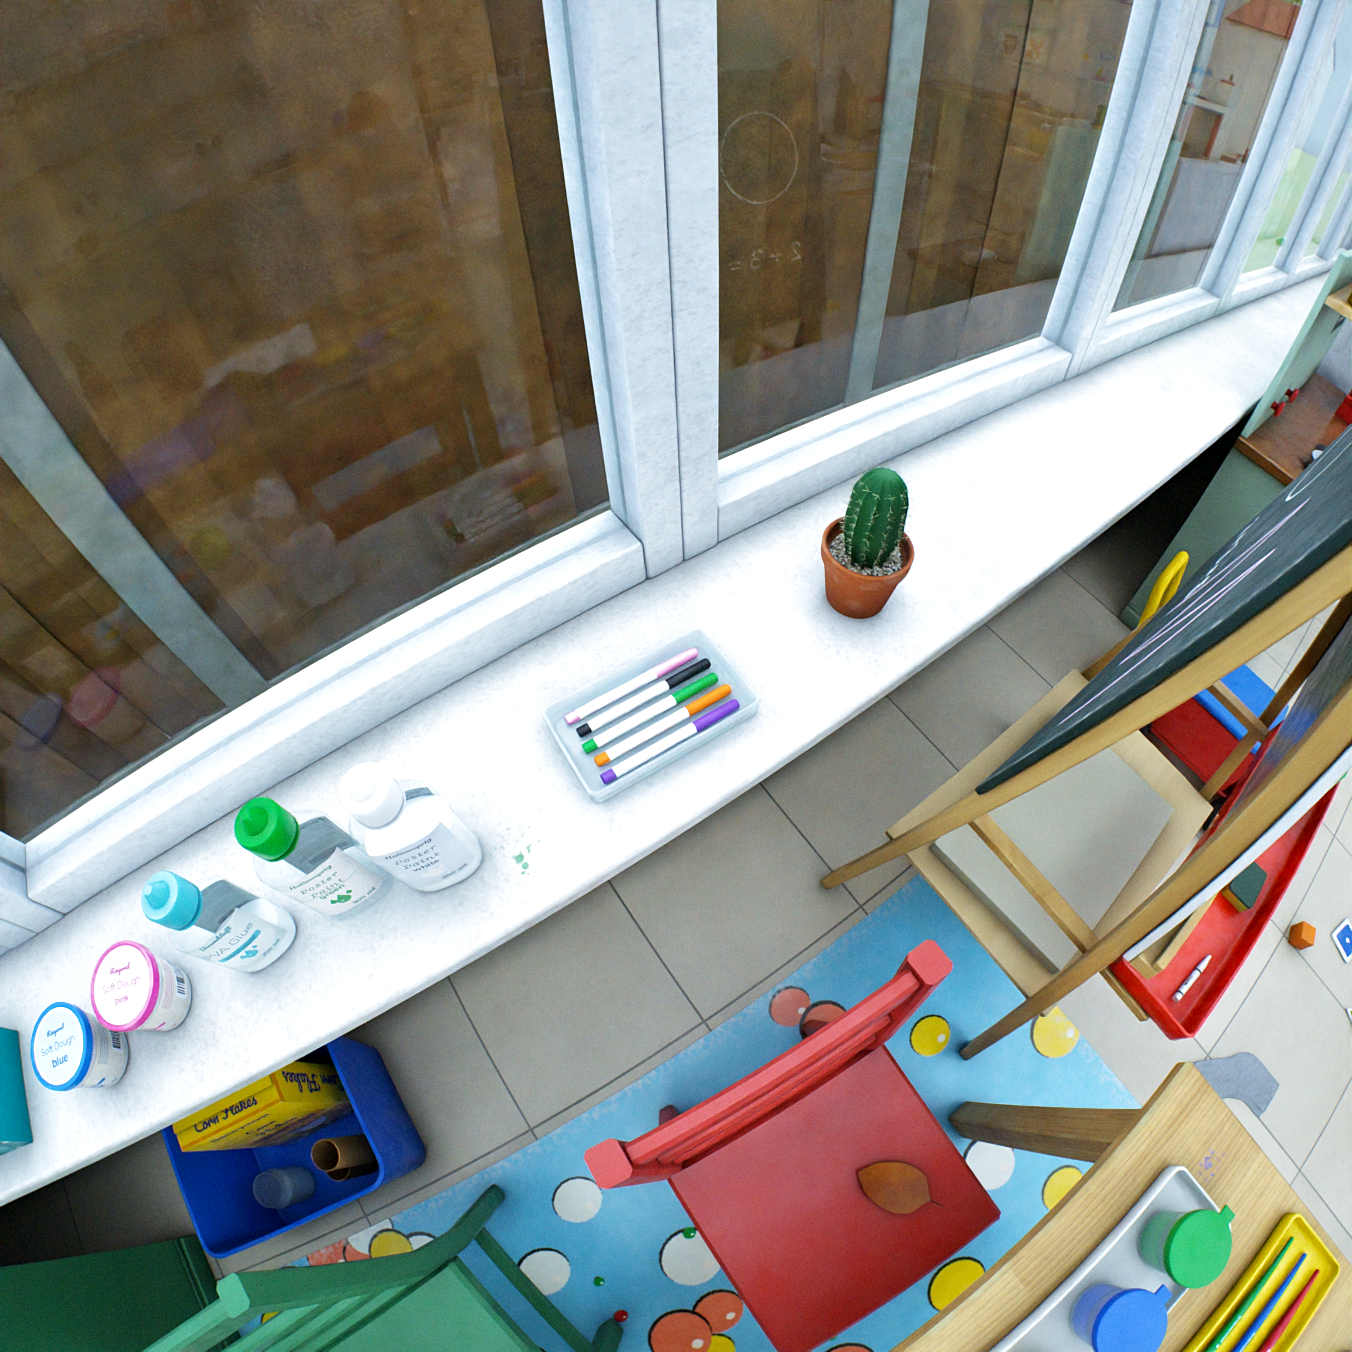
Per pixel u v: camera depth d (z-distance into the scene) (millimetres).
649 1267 730
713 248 424
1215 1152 356
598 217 378
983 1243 712
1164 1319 256
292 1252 709
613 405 521
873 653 611
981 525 710
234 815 531
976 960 975
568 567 613
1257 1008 852
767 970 993
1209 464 1743
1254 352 1054
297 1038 420
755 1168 585
